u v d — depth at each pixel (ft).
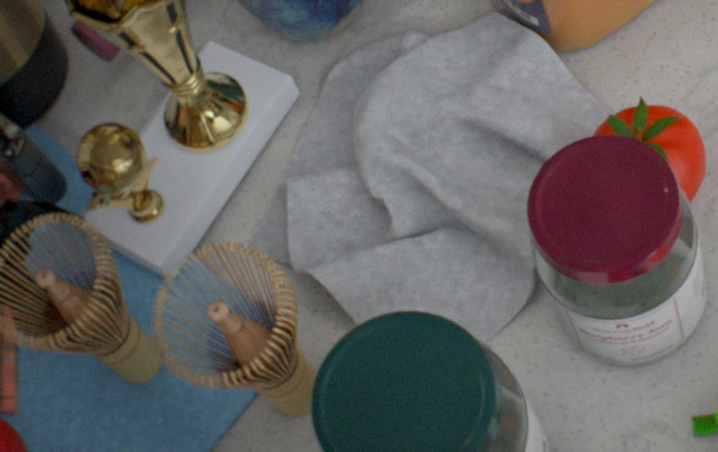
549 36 2.480
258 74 2.540
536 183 2.004
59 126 2.637
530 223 1.975
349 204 2.405
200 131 2.442
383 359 1.907
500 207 2.335
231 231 2.458
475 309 2.304
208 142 2.448
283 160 2.516
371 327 1.931
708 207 2.337
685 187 2.246
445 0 2.636
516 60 2.457
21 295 2.133
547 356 2.249
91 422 2.294
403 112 2.401
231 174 2.461
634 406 2.183
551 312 2.287
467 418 1.845
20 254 2.202
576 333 2.137
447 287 2.328
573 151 2.021
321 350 2.315
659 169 1.985
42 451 2.278
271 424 2.260
